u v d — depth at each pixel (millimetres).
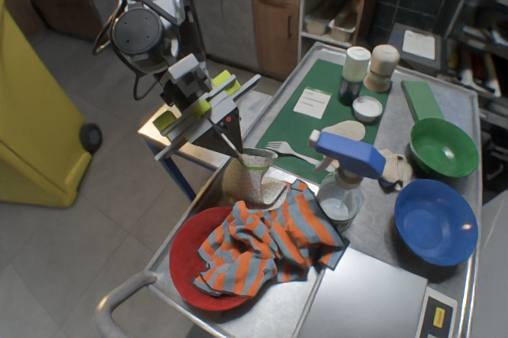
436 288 375
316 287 352
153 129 728
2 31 859
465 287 372
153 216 1312
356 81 581
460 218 411
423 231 428
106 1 2075
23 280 1029
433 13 1578
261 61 1907
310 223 352
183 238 383
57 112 1252
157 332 961
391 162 508
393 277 344
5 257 1090
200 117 339
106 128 1721
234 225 397
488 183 1381
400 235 379
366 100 622
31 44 2710
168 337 952
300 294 379
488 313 544
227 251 396
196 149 682
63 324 930
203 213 400
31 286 1017
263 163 407
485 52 1353
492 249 768
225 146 366
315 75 723
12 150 937
